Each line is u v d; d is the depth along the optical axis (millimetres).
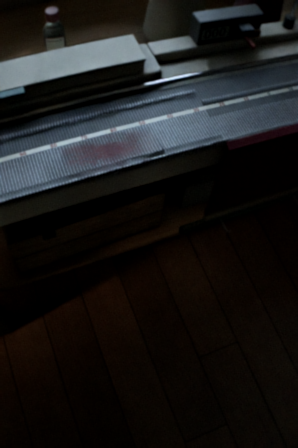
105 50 656
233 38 732
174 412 1158
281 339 1285
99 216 1038
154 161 609
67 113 644
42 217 630
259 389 1206
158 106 664
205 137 636
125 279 1350
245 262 1409
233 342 1271
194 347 1258
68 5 884
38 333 1242
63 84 636
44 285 1319
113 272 1359
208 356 1245
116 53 654
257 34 729
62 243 1077
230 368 1230
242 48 754
